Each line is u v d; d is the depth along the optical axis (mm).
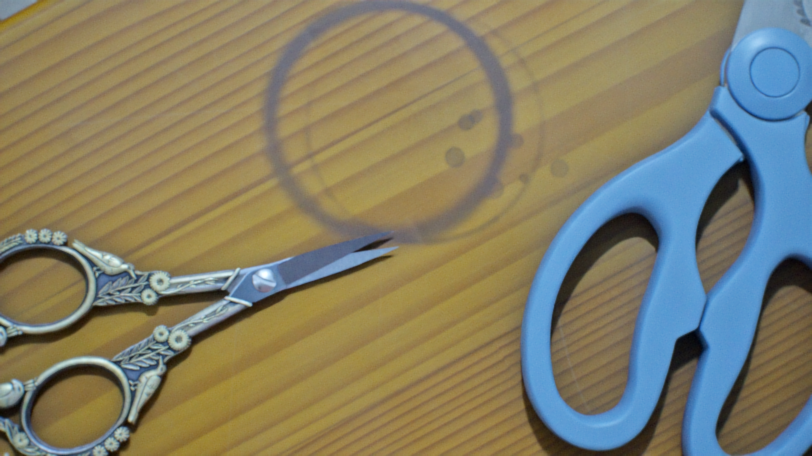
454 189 556
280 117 557
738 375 554
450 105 558
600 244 556
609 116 558
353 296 555
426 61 558
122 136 557
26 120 557
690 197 543
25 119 557
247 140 557
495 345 555
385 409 554
